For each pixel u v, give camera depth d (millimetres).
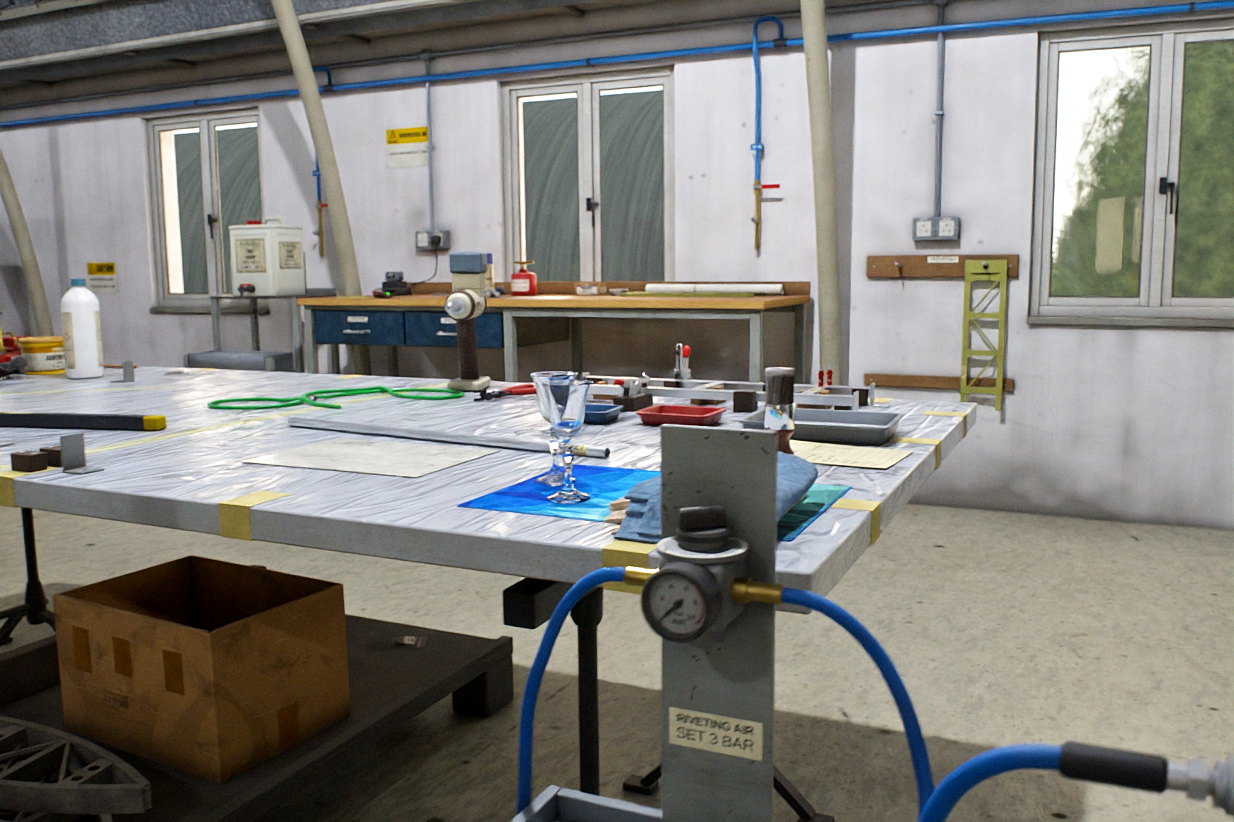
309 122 5002
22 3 5513
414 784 2085
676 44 4641
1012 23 4000
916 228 4262
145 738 1878
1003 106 4106
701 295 4340
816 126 4042
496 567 1062
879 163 4337
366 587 3378
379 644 2458
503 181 5149
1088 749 455
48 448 1457
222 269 6029
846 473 1351
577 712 2418
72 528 4173
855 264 4434
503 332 4402
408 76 5254
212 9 5069
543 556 1037
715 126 4614
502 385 2381
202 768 1808
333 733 1987
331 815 1966
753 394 1907
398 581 3440
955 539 3884
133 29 5322
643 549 1001
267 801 1751
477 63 5078
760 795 790
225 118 5874
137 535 4057
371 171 5425
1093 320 4046
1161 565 3514
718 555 726
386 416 1908
